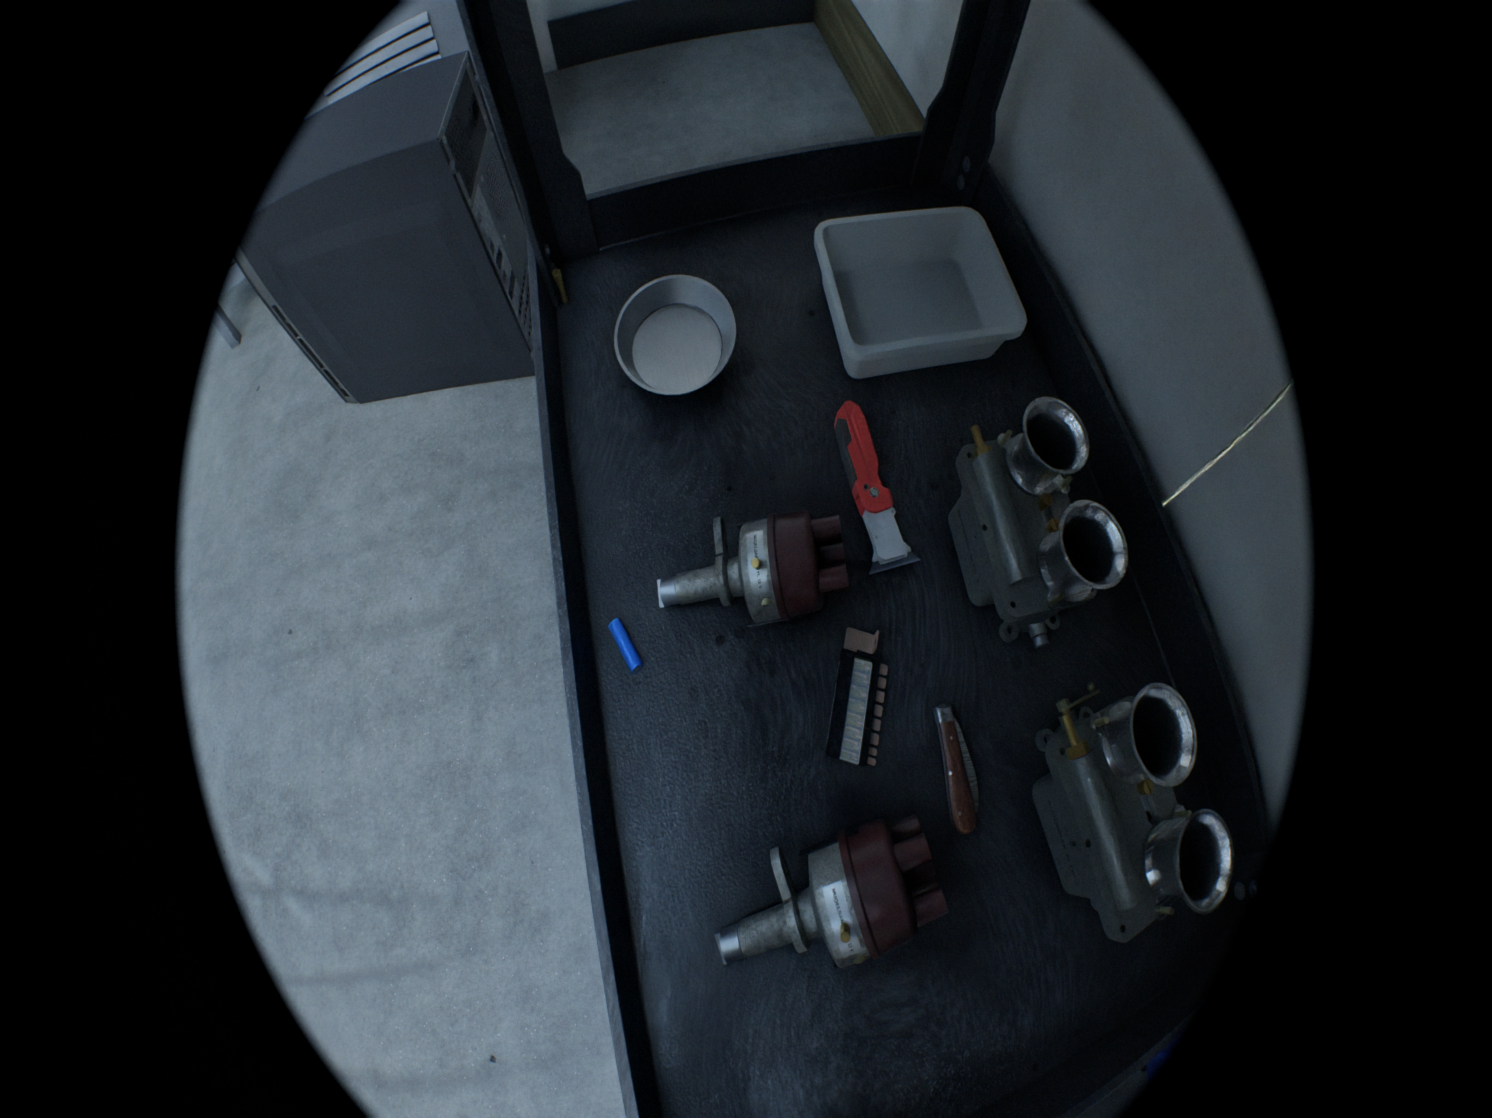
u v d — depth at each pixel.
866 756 0.485
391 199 0.549
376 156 0.503
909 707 0.505
